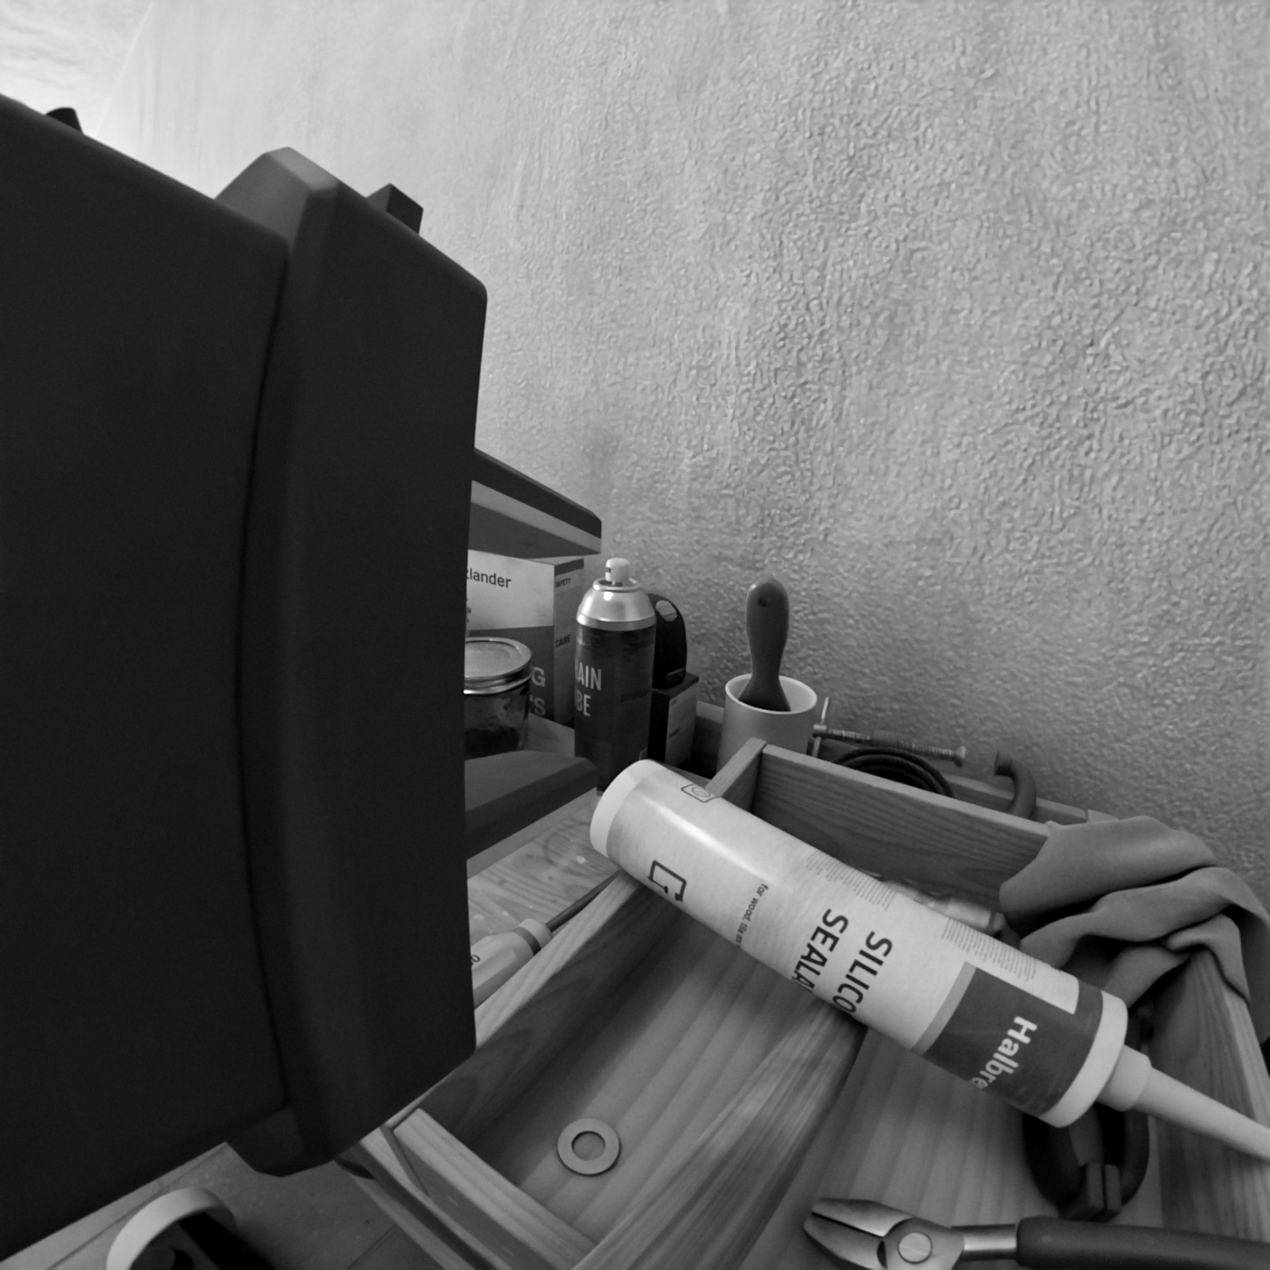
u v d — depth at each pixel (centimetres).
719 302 49.3
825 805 34.0
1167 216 26.7
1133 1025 18.0
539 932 27.1
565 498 10.6
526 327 62.1
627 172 49.8
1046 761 43.2
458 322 5.5
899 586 47.3
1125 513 35.3
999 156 32.2
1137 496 34.4
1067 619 39.8
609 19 44.3
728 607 57.6
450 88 57.4
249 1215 57.6
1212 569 32.0
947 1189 14.8
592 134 50.2
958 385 40.2
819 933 17.7
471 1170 12.2
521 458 67.4
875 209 39.3
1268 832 31.8
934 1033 14.7
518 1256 11.6
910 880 29.8
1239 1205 8.5
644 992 25.2
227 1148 67.3
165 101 107.7
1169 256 27.7
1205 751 34.8
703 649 60.5
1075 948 22.9
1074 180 29.8
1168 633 35.2
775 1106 13.7
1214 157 22.9
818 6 34.1
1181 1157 12.2
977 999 14.4
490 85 54.5
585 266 55.7
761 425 50.7
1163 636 35.5
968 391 39.8
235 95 86.7
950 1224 13.5
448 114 58.9
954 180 34.9
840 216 41.1
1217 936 16.7
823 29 34.9
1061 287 33.2
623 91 46.7
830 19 34.2
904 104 34.6
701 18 39.7
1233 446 28.9
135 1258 37.4
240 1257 42.4
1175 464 32.0
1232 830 33.9
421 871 5.2
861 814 32.8
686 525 57.9
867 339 43.2
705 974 26.3
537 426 64.8
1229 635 32.2
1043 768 43.5
